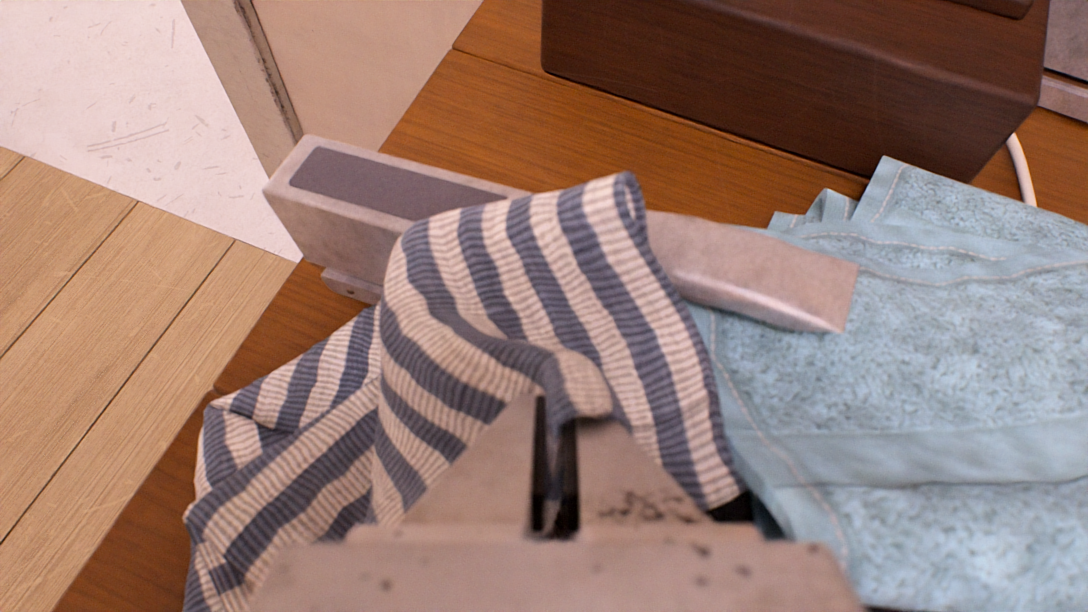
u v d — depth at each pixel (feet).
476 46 0.982
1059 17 0.874
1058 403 0.527
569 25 0.873
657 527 0.317
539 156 0.894
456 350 0.505
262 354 0.749
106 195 3.693
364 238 0.648
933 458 0.474
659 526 0.317
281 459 0.621
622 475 0.373
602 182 0.505
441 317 0.541
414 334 0.530
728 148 0.913
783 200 0.876
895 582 0.394
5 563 2.826
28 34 4.225
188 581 0.609
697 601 0.227
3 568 2.817
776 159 0.907
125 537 0.655
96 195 3.691
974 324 0.594
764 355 0.541
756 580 0.235
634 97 0.929
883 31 0.762
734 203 0.871
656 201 0.867
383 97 2.168
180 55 4.193
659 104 0.922
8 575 2.805
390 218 0.617
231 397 0.711
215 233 3.609
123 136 3.885
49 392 3.172
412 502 0.529
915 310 0.598
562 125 0.920
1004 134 0.766
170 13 4.359
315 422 0.645
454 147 0.895
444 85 0.945
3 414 3.115
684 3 0.787
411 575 0.237
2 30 4.232
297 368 0.730
